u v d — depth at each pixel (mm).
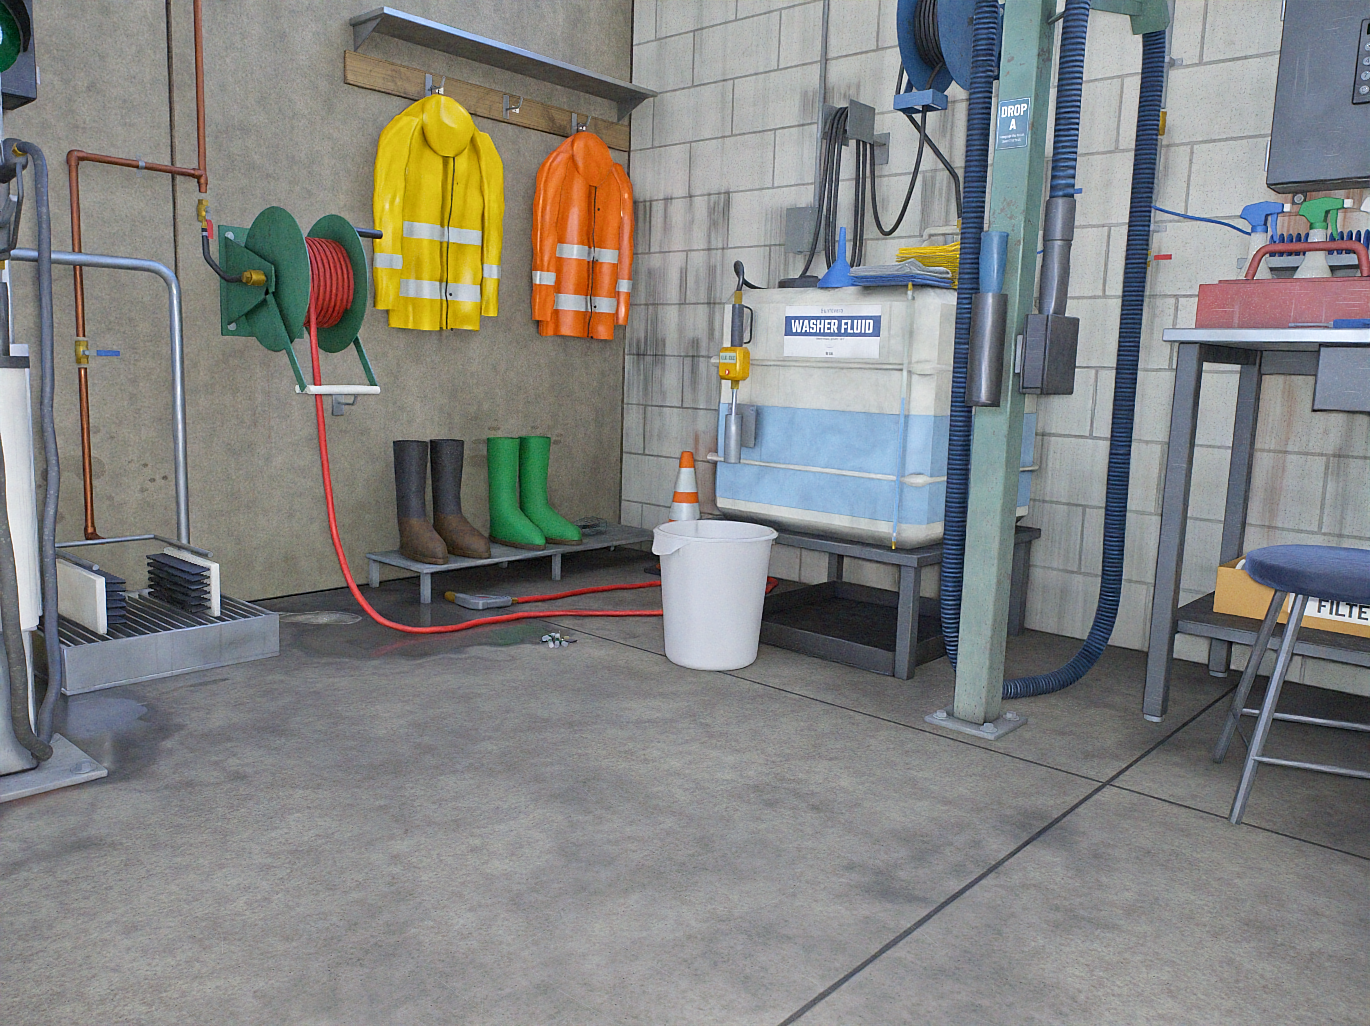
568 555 4211
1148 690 2416
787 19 3654
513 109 3690
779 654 2871
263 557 3266
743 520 3029
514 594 3486
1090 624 3113
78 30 2717
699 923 1478
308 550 3377
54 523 1454
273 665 2613
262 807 1803
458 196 3497
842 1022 1265
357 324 2978
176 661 2505
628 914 1495
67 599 2588
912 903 1553
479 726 2233
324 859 1626
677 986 1327
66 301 2772
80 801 1801
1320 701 2614
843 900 1555
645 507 4317
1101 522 3066
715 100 3897
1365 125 2438
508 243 3823
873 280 2602
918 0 2974
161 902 1484
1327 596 1767
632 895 1549
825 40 3524
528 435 4001
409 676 2562
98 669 2375
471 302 3613
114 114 2804
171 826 1720
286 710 2291
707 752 2129
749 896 1557
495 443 3723
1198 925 1519
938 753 2168
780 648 2932
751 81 3780
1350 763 2192
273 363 3215
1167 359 2906
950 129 3281
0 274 1684
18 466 1739
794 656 2856
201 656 2549
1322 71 2486
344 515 3458
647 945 1417
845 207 3560
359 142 3339
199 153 2940
